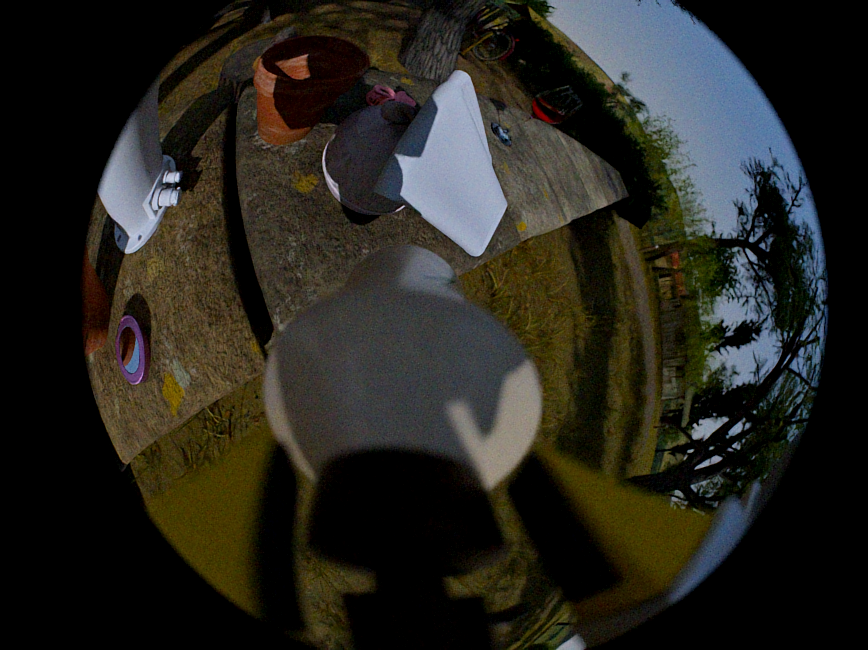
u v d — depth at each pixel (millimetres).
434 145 171
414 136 155
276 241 210
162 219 100
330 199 255
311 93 139
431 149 171
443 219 234
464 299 51
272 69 119
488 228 352
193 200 134
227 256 171
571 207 758
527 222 526
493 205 325
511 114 637
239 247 233
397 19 1469
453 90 150
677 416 12888
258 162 192
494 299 1396
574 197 814
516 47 3052
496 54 3107
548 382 1800
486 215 328
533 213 554
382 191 163
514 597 1117
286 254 217
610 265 3563
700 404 10927
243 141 173
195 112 94
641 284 6651
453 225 256
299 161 229
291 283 218
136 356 59
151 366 82
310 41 121
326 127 254
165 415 82
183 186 118
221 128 142
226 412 543
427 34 1067
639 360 4795
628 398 3362
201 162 132
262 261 199
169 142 74
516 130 620
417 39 1115
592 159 1421
